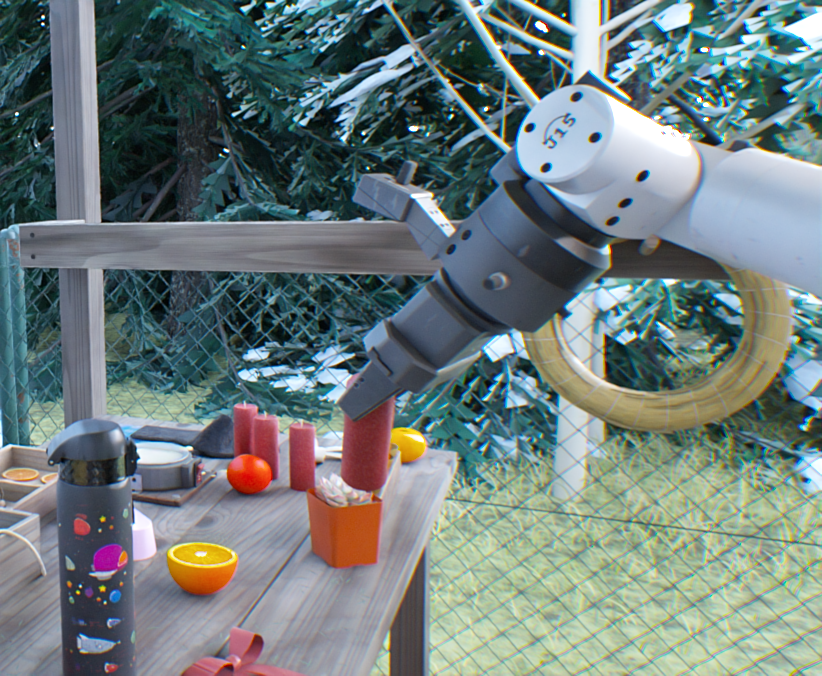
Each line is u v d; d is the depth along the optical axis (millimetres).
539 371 1213
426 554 1451
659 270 1193
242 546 1144
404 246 1356
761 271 494
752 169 494
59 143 1808
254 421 1393
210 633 927
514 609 2593
